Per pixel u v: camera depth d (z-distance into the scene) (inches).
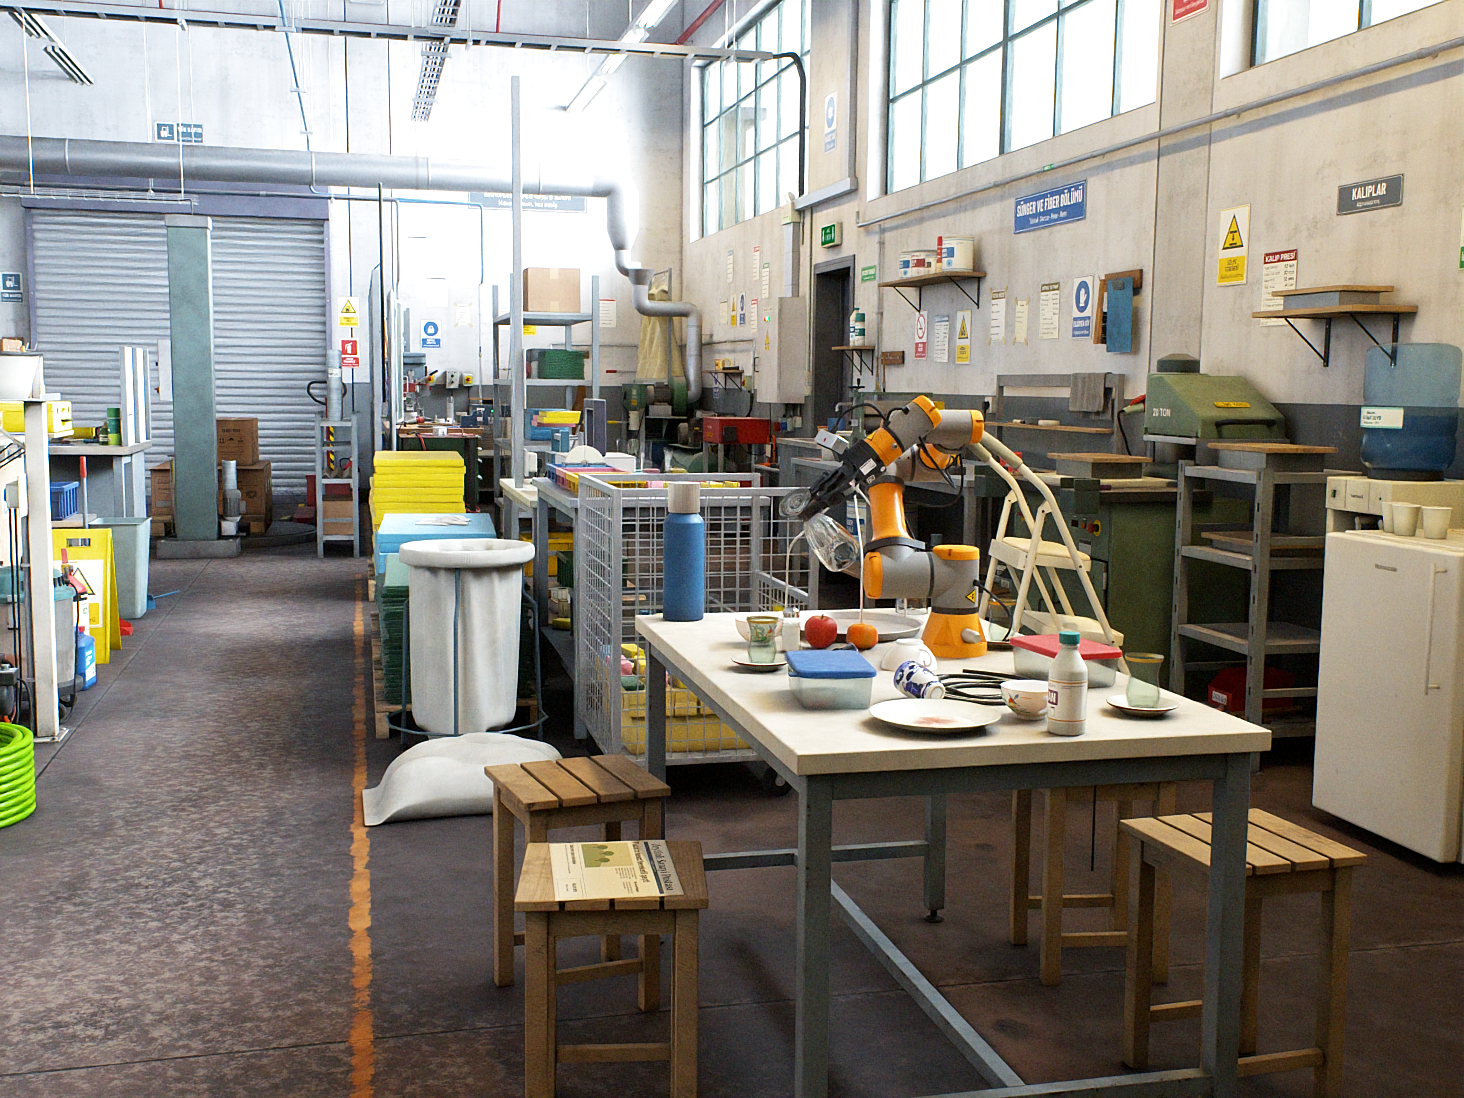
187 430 413.86
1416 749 159.01
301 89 459.50
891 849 139.81
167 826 169.38
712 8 543.40
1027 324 306.21
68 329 573.74
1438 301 190.68
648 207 622.41
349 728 217.12
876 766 85.66
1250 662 196.78
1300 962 133.07
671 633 124.24
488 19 599.25
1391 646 162.49
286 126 585.67
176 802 178.89
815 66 443.26
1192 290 245.93
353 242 596.18
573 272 342.22
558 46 434.34
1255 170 228.49
